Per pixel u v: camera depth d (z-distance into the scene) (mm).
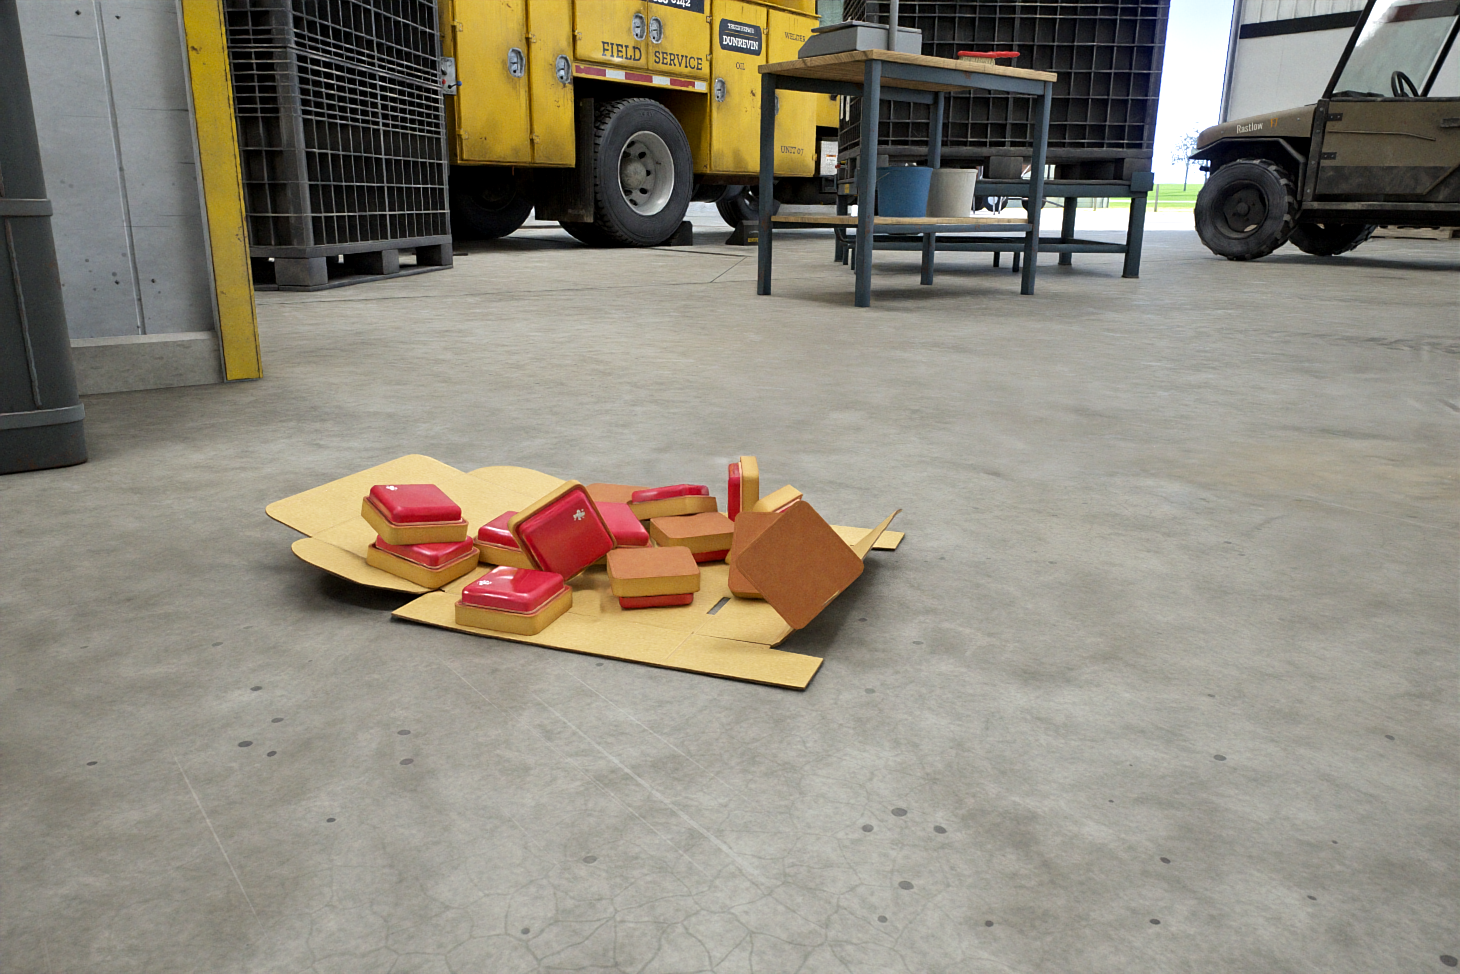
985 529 1190
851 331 2958
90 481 1339
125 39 1843
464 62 6161
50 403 1376
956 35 4888
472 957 512
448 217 5208
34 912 540
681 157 7781
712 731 732
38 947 515
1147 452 1567
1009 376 2231
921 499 1306
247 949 516
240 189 1980
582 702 771
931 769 686
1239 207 6826
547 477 1289
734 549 968
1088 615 946
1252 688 807
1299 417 1839
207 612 928
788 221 3891
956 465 1476
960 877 577
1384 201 6161
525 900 554
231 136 1951
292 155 3805
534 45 6528
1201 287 4670
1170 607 967
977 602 973
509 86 6438
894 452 1547
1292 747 720
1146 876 580
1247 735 736
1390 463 1518
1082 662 849
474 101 6262
